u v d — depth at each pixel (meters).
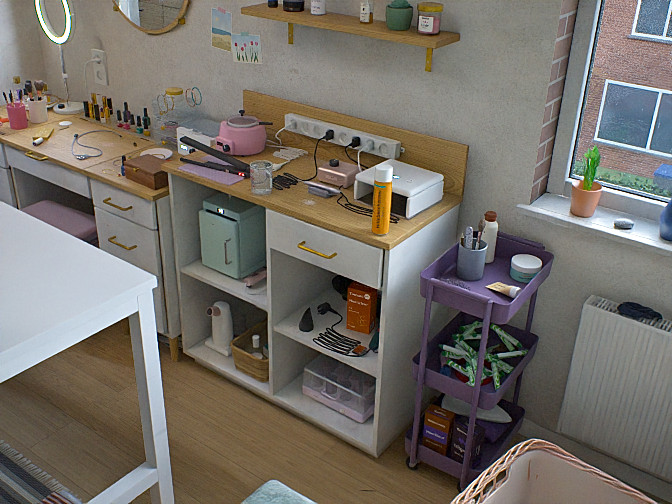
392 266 2.172
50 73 3.608
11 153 3.086
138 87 3.250
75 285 1.878
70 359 3.010
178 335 3.144
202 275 2.736
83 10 3.282
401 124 2.500
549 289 2.392
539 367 2.527
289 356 2.727
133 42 3.161
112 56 3.279
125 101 3.340
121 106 3.371
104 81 3.355
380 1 2.376
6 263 1.968
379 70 2.474
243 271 2.710
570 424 2.411
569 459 2.072
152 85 3.190
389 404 2.457
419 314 2.434
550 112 2.227
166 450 2.195
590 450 2.526
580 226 2.211
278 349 2.653
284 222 2.317
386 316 2.240
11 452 2.544
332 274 2.799
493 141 2.318
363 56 2.491
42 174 3.000
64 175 2.904
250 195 2.368
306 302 2.710
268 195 2.371
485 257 2.250
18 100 3.448
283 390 2.746
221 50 2.871
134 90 3.274
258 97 2.766
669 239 2.119
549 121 2.244
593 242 2.242
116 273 1.936
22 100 3.450
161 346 3.103
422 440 2.481
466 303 2.093
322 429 2.680
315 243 2.269
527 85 2.185
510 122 2.261
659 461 2.273
